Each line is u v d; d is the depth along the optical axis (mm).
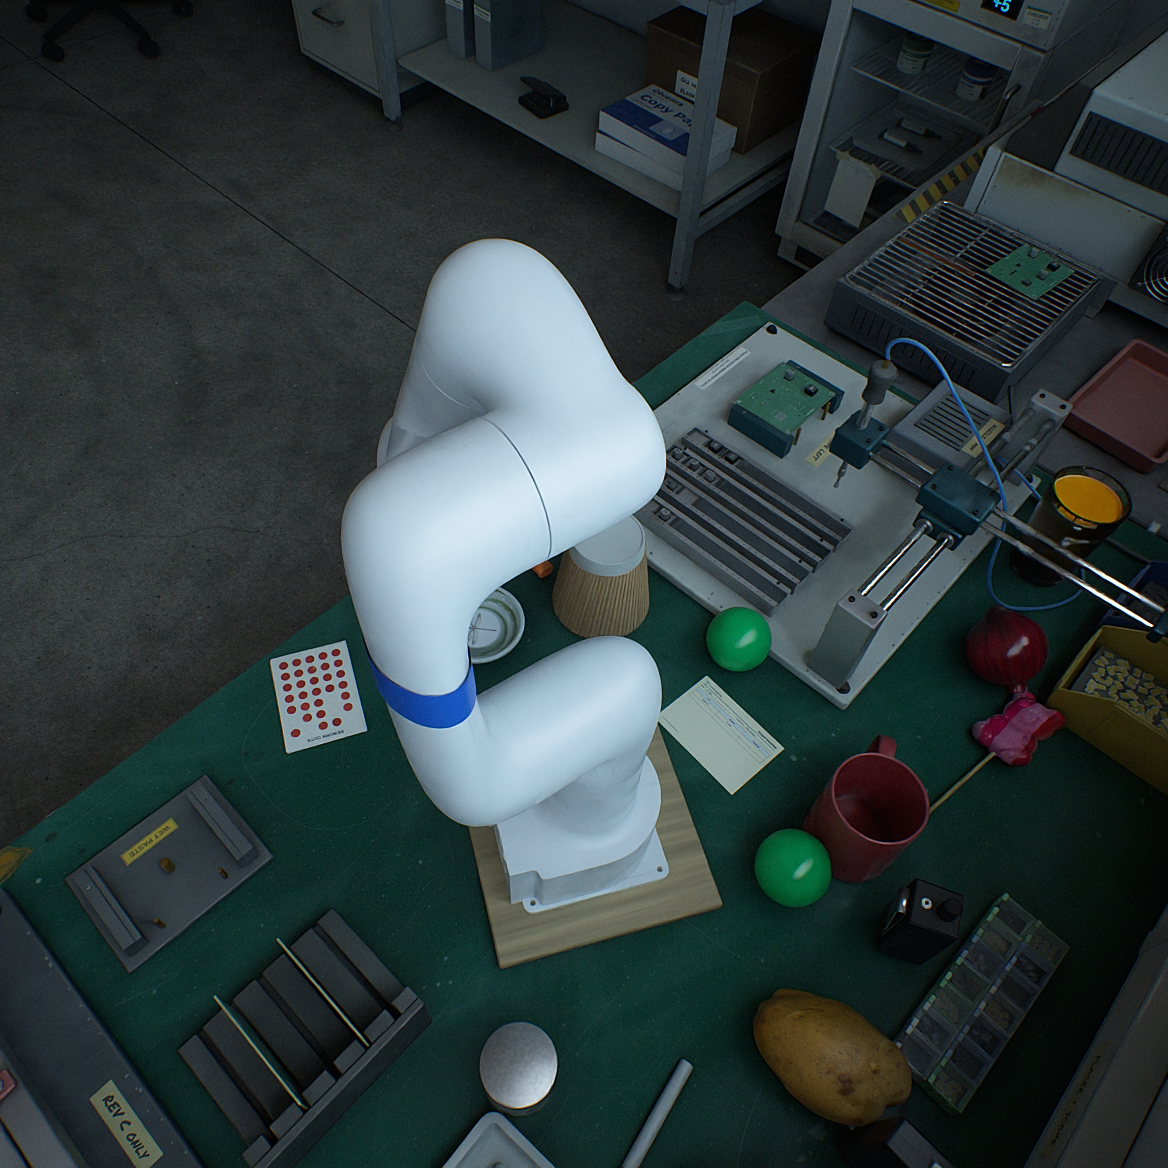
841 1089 665
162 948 762
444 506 417
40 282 2421
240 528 1979
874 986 768
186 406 2181
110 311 2366
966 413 850
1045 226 1344
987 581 951
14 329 2313
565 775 583
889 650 942
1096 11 1854
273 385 2233
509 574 449
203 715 887
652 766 780
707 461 1070
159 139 2830
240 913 783
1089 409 1233
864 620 825
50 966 738
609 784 657
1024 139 1295
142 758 860
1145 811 866
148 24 3246
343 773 858
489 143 2886
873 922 798
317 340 2331
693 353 1213
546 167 2820
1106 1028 704
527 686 585
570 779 591
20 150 2768
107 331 2322
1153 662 920
